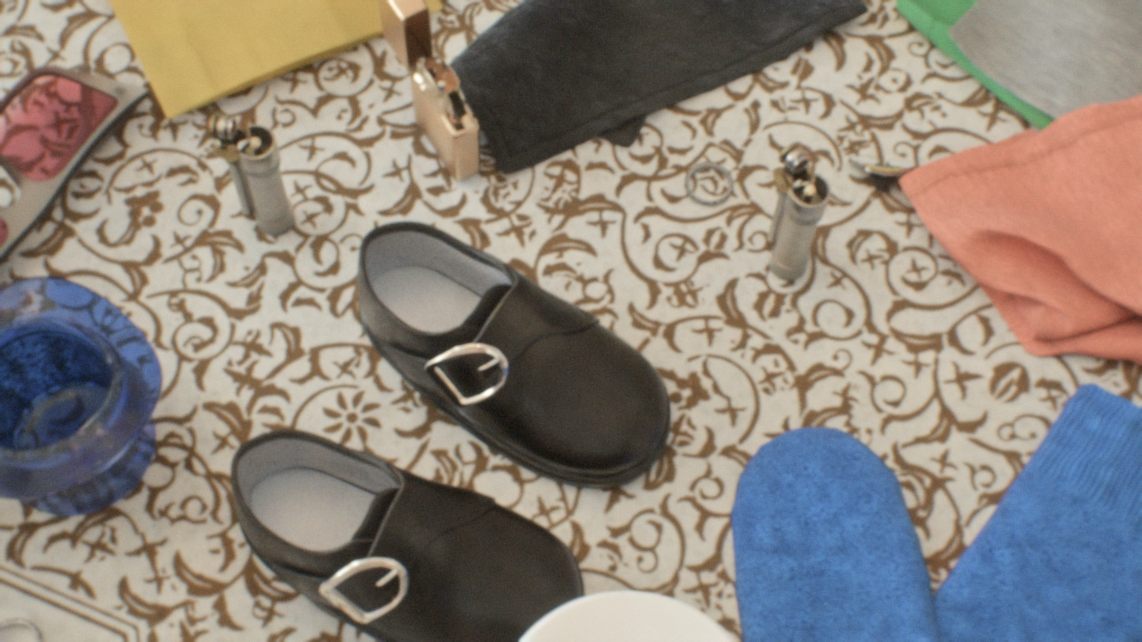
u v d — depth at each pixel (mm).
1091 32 731
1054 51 734
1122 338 680
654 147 726
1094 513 648
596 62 737
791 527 643
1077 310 677
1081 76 726
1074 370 684
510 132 715
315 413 667
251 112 729
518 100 720
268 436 615
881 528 644
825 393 677
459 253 662
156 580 634
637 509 653
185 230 702
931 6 761
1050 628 628
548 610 609
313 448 629
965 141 732
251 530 609
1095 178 706
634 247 704
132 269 693
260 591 634
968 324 692
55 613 628
